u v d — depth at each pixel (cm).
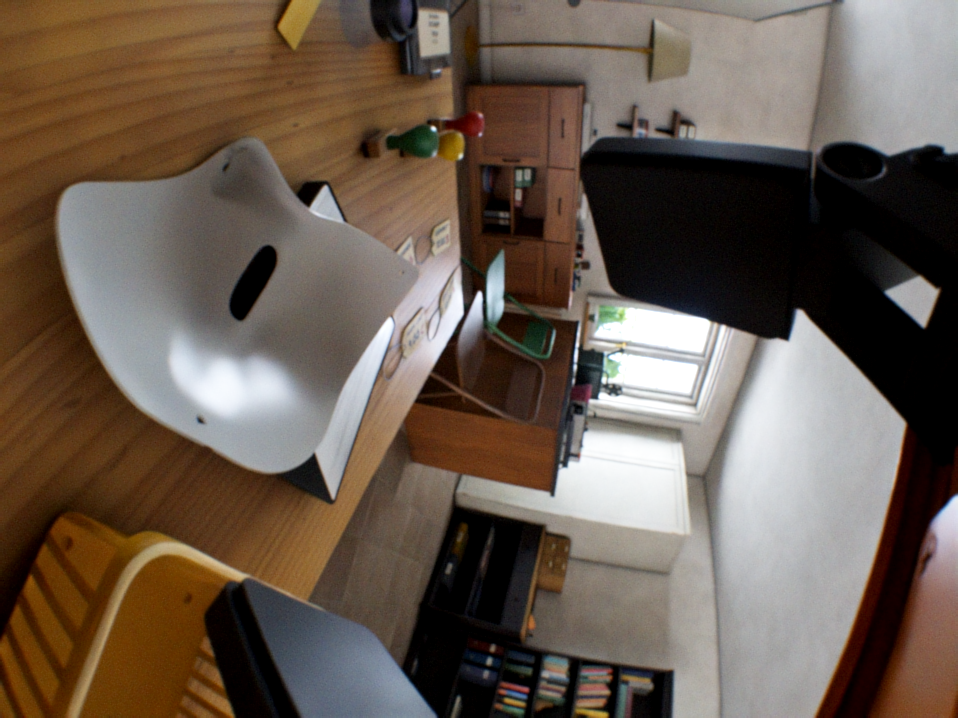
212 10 14.7
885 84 144.6
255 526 23.6
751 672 222.4
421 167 41.8
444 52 38.5
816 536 193.3
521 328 281.1
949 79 98.5
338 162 28.0
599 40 251.3
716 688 260.8
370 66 29.3
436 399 228.6
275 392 18.9
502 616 290.1
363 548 200.2
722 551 334.8
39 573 8.7
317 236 21.6
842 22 175.1
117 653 12.8
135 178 13.4
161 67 13.2
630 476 366.8
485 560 332.3
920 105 120.2
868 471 157.3
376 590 219.3
